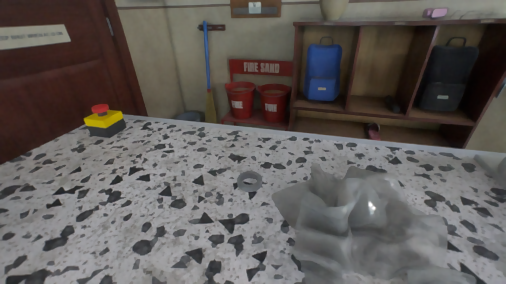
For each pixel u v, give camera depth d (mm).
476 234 351
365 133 1771
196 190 448
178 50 2081
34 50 1108
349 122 1937
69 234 365
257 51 1887
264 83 2009
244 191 443
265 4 1686
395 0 1477
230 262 321
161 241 351
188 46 2035
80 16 1285
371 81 1745
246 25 1808
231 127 680
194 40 1991
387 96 1682
